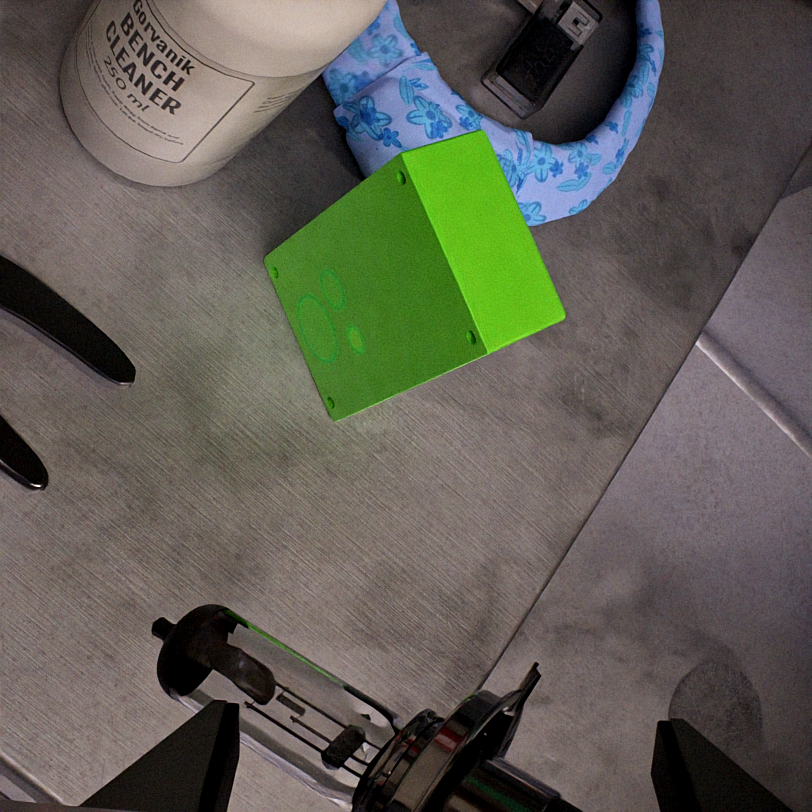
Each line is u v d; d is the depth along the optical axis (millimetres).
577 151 485
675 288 530
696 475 747
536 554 487
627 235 526
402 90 460
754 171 556
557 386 503
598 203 524
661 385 519
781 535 761
